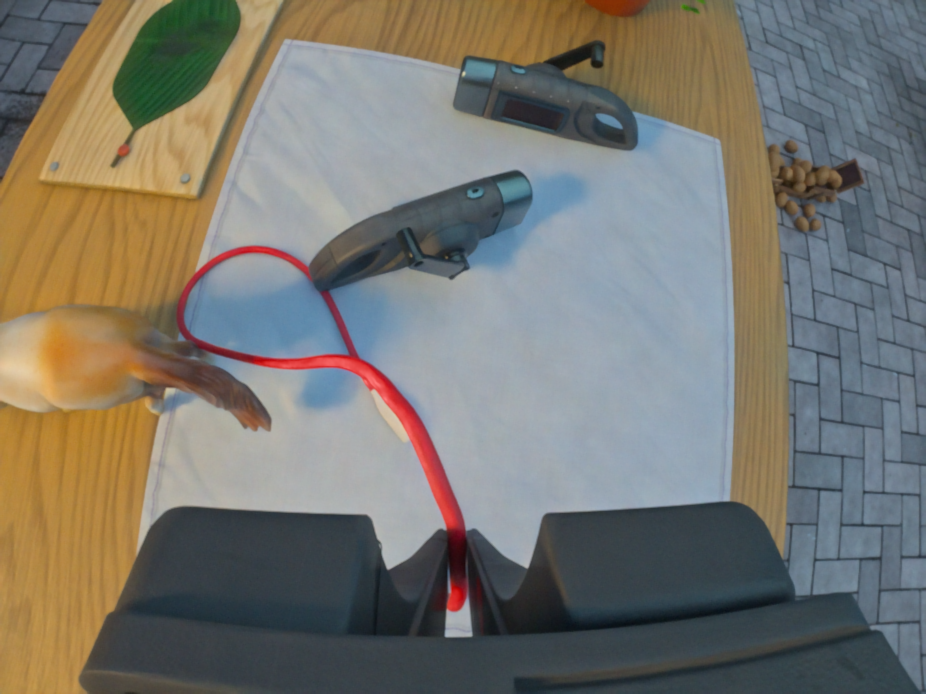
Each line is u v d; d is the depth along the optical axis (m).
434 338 0.364
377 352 0.355
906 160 1.897
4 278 0.322
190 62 0.382
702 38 0.500
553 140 0.423
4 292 0.319
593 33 0.470
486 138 0.414
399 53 0.425
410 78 0.419
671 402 0.382
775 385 0.402
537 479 0.352
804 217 1.652
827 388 1.490
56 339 0.203
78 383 0.206
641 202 0.423
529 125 0.406
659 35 0.488
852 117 1.886
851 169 1.567
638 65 0.468
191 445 0.320
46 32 1.377
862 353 1.553
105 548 0.293
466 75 0.368
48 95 0.364
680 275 0.411
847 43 2.058
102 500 0.300
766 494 0.377
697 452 0.375
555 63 0.395
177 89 0.373
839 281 1.610
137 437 0.315
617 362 0.381
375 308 0.363
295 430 0.334
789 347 1.499
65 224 0.341
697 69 0.483
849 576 1.344
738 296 0.417
